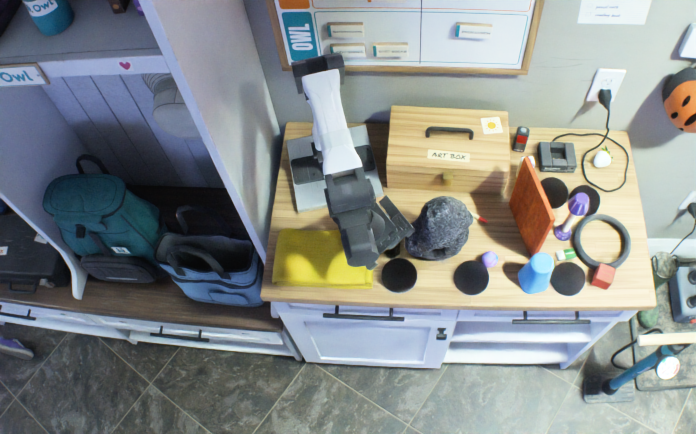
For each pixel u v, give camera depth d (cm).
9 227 175.7
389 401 192.4
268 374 201.2
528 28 117.1
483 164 131.6
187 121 130.3
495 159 132.0
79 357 209.5
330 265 131.9
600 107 138.5
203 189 188.3
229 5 110.8
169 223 183.1
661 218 183.7
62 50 89.6
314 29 123.9
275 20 121.8
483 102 142.1
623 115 140.0
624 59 123.0
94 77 143.5
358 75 138.1
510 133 147.8
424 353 175.3
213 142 105.5
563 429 180.3
